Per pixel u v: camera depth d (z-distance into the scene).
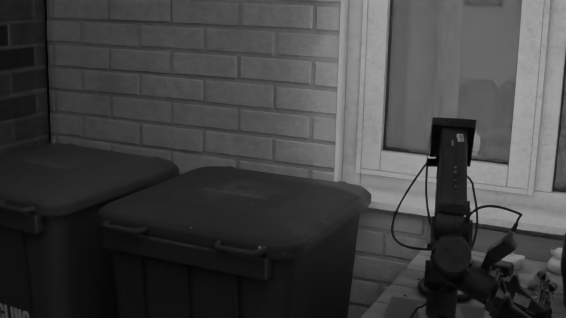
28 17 2.409
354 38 2.113
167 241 1.660
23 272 1.906
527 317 1.313
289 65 2.147
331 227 1.728
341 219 1.782
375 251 2.147
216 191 1.866
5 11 2.316
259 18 2.159
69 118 2.519
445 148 1.511
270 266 1.582
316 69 2.116
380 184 2.164
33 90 2.478
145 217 1.701
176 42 2.289
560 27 1.878
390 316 1.591
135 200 1.791
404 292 1.723
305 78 2.134
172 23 2.286
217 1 2.209
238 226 1.633
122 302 1.802
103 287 2.032
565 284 1.632
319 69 2.112
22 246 1.884
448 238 1.336
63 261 1.880
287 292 1.627
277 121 2.198
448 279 1.369
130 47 2.367
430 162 1.628
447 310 1.547
